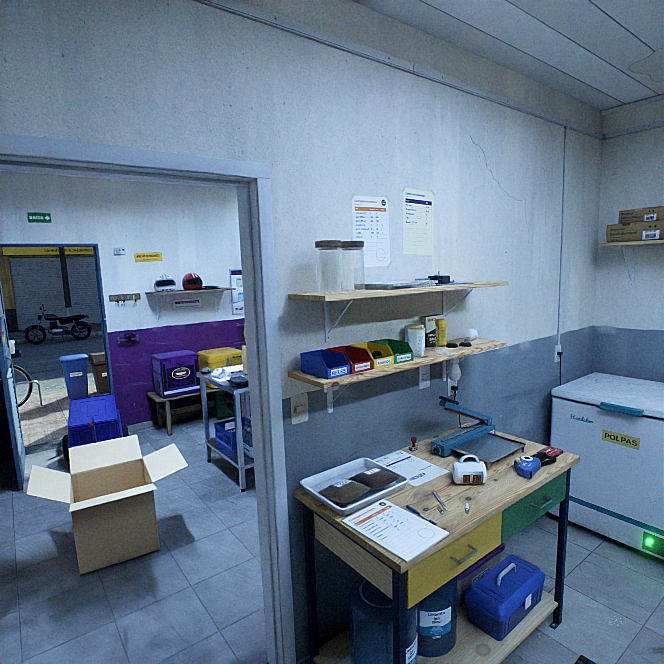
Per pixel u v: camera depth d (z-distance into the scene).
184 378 4.832
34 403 6.214
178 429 4.986
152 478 2.783
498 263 2.490
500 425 2.666
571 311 3.085
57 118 1.182
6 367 3.606
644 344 3.066
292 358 1.715
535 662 1.909
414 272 2.082
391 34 1.859
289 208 1.643
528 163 2.580
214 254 5.371
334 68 1.703
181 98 1.372
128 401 4.931
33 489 2.474
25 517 3.228
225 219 5.412
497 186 2.416
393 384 2.069
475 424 2.255
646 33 2.025
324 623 1.952
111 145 1.255
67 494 2.596
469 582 2.256
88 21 1.201
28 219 4.211
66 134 1.198
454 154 2.175
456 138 2.173
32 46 1.132
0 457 4.251
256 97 1.521
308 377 1.599
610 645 1.975
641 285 3.040
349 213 1.815
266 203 1.569
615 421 2.569
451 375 2.066
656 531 2.456
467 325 2.370
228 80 1.456
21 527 3.098
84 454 3.036
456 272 2.271
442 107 2.091
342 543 1.623
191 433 4.847
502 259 2.510
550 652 1.955
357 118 1.793
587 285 3.199
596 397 2.643
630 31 2.005
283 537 1.754
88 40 1.206
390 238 1.968
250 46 1.490
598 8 1.817
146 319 4.965
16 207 4.146
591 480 2.718
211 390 5.029
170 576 2.551
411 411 2.164
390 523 1.501
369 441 2.010
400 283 1.694
